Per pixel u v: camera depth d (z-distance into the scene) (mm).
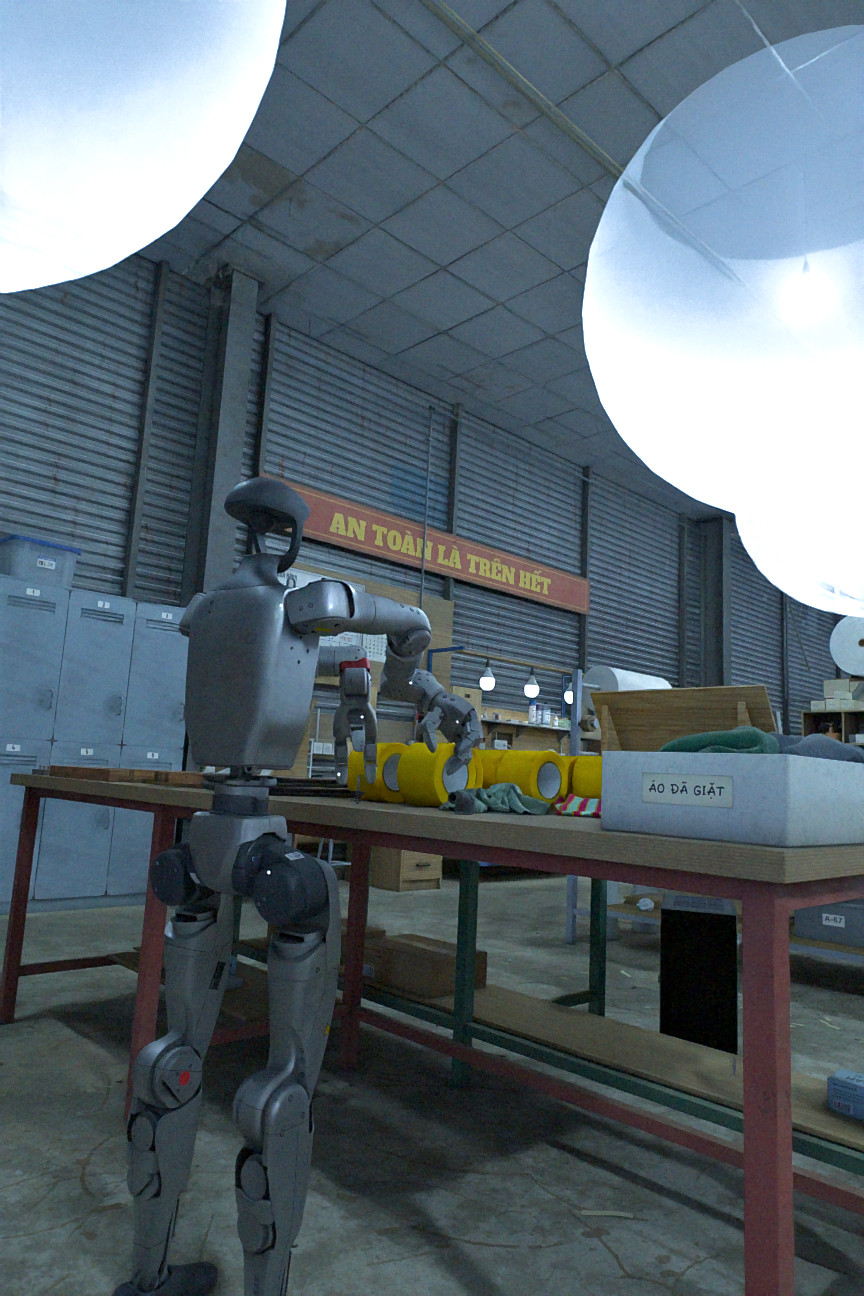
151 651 5102
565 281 5895
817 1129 1685
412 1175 1792
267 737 1287
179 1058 1312
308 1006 1236
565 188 4972
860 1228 1666
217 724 1315
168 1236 1318
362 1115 2091
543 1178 1808
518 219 5268
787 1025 978
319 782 1975
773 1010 962
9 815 4477
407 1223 1600
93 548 5454
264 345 6503
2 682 4504
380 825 1431
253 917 4741
